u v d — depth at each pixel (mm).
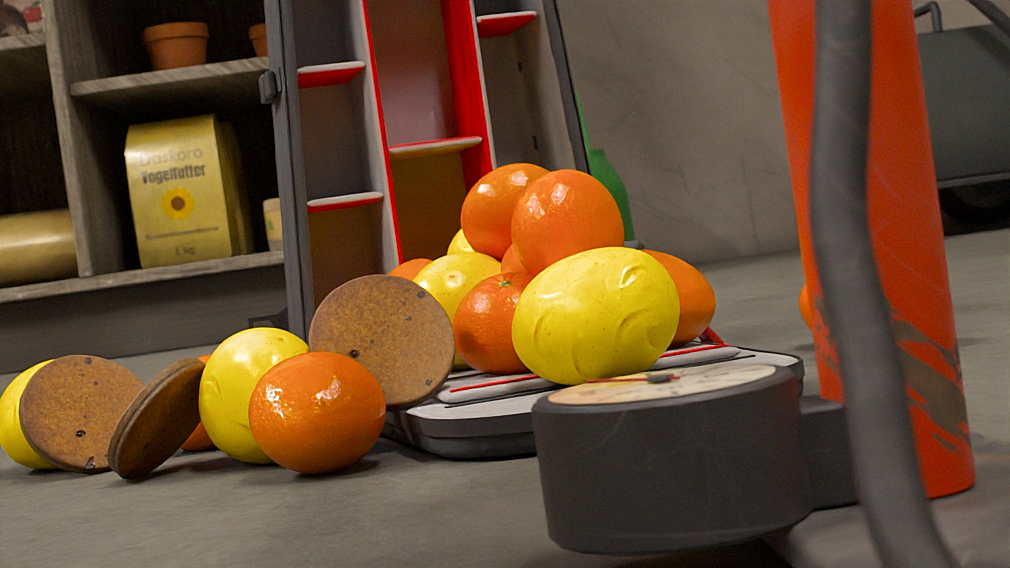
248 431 705
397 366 713
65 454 781
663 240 2637
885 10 384
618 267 674
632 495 368
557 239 716
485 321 728
